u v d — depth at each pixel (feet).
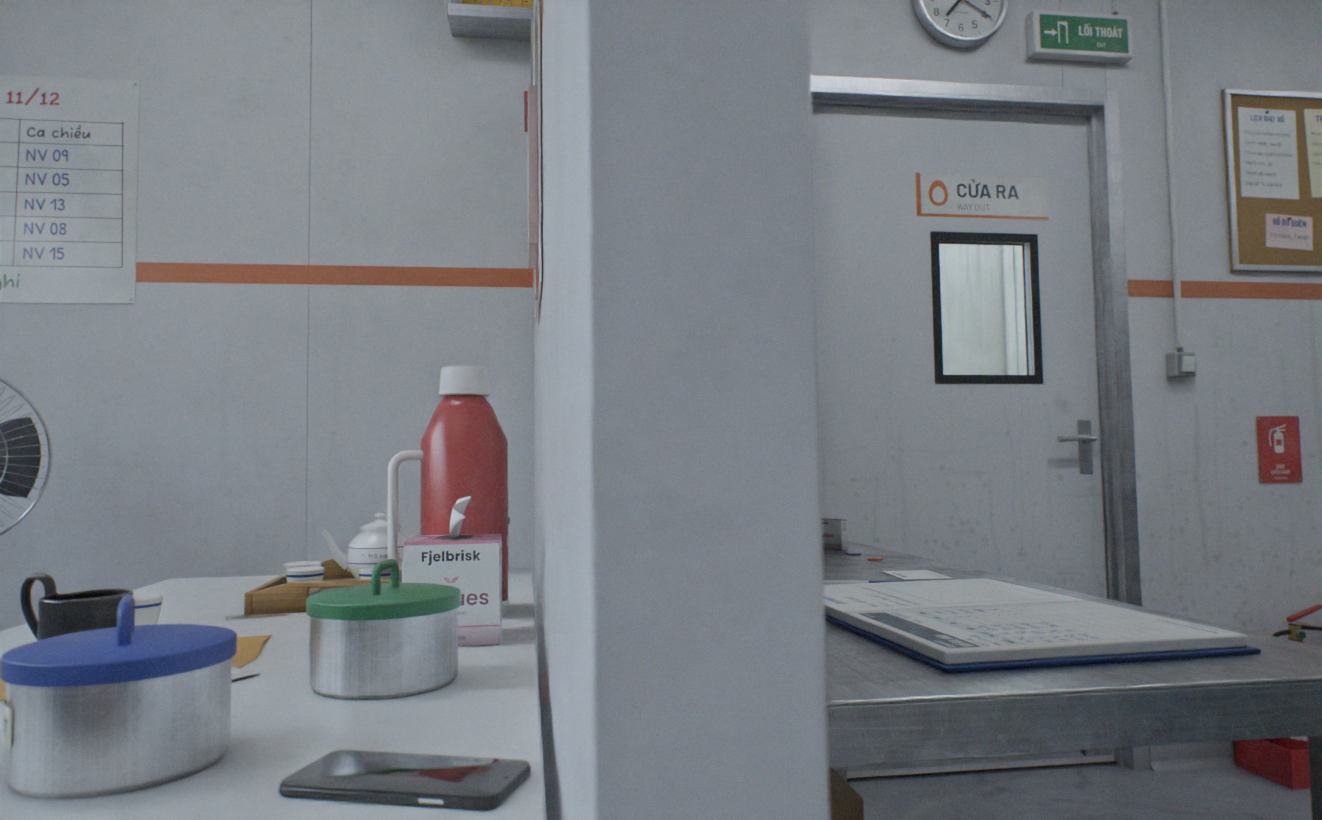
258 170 8.161
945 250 15.072
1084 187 9.585
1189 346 9.412
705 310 1.000
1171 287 9.417
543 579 3.783
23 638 3.783
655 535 0.977
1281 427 9.500
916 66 9.154
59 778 1.889
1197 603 9.252
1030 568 9.242
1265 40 9.761
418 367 8.264
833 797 4.859
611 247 0.989
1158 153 9.493
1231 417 9.433
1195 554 9.281
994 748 2.151
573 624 1.328
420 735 2.318
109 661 1.915
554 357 2.153
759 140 1.021
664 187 1.002
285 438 8.059
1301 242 9.623
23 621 7.665
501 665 3.130
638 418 0.982
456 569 3.471
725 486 0.992
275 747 2.234
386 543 5.076
